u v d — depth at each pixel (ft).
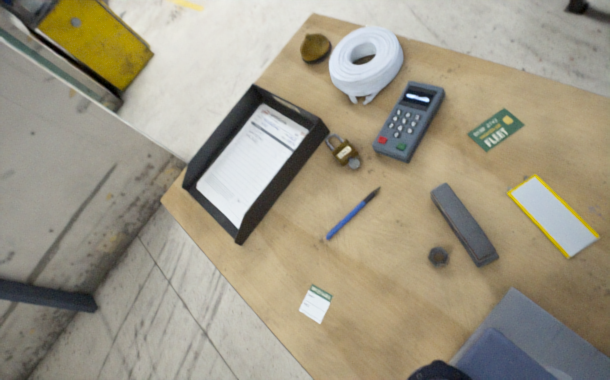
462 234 1.825
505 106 2.170
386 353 1.902
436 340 1.821
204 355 5.904
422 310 1.912
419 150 2.312
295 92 3.046
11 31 8.040
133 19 13.041
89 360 7.012
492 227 1.925
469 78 2.362
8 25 7.948
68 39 9.312
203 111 8.681
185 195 3.127
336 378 1.961
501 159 2.052
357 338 2.002
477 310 1.794
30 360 7.463
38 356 7.559
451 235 2.006
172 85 9.822
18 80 5.127
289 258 2.411
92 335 7.261
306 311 2.201
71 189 6.434
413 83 2.429
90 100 5.957
